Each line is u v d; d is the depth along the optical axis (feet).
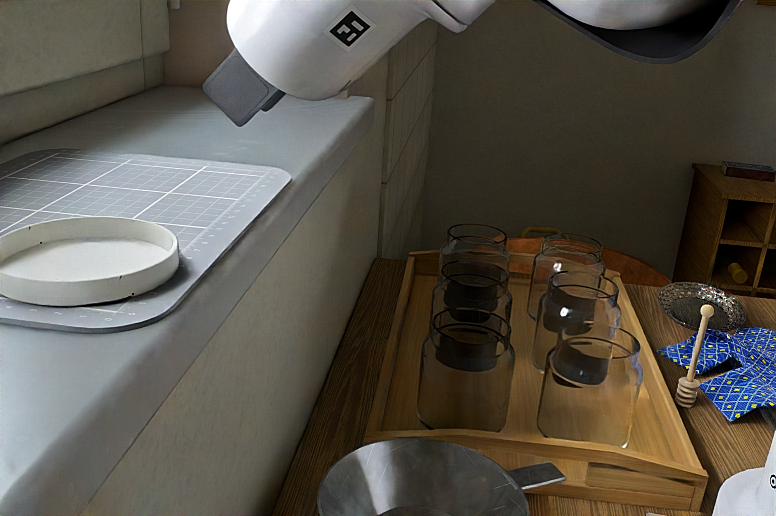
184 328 0.991
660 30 0.797
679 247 6.647
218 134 1.925
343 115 2.243
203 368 1.341
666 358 2.880
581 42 6.184
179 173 1.549
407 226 5.217
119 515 1.045
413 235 5.905
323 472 2.128
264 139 1.904
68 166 1.550
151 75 2.430
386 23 0.801
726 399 2.562
